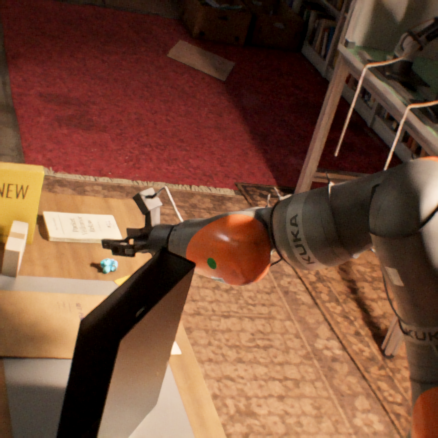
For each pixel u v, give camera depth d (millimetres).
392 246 1330
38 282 1923
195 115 5017
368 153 5187
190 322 3272
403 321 1421
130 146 4449
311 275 3785
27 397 1600
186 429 1636
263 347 3249
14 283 1896
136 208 2323
